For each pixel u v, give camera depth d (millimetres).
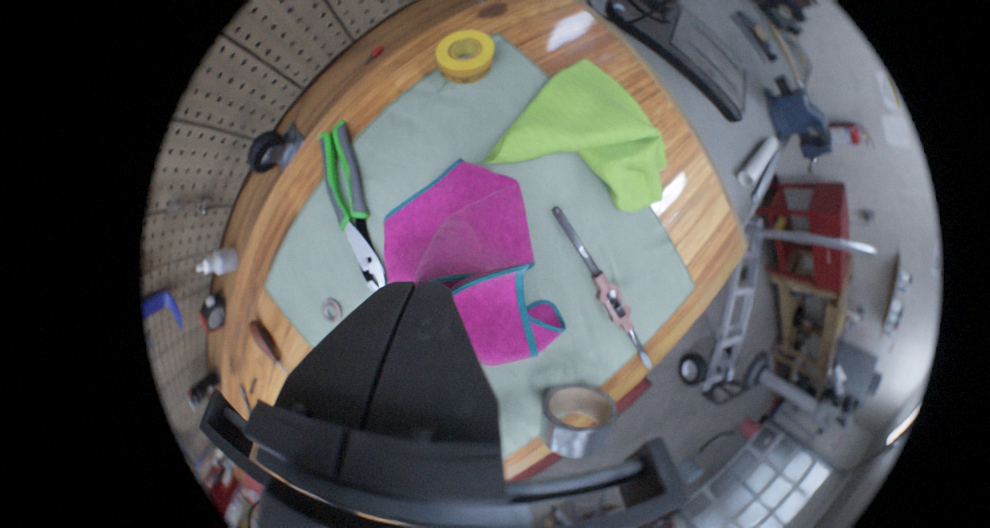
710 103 305
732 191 348
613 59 240
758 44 304
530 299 281
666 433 1834
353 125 193
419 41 184
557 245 275
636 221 291
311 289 217
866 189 546
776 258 1761
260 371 203
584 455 234
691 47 244
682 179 296
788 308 1676
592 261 275
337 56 176
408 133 213
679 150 286
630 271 303
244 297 181
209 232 120
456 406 53
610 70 243
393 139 210
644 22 226
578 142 231
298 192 190
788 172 1303
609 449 1682
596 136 229
